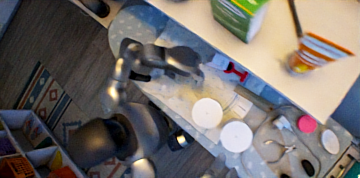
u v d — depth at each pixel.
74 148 0.443
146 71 0.526
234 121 0.609
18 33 2.473
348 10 0.321
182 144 0.996
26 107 2.284
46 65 2.246
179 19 0.413
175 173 1.698
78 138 0.445
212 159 1.622
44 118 2.176
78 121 2.030
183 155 1.693
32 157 1.696
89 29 2.105
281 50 0.351
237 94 0.742
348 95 0.690
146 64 0.492
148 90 0.845
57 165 1.908
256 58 0.362
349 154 0.626
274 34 0.357
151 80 0.847
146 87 0.849
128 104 0.674
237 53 0.373
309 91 0.331
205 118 0.639
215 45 0.386
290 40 0.348
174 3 0.419
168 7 0.422
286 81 0.344
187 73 0.521
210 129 0.758
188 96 0.794
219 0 0.289
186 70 0.513
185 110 0.792
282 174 0.660
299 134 0.670
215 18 0.380
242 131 0.606
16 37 2.478
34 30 2.375
